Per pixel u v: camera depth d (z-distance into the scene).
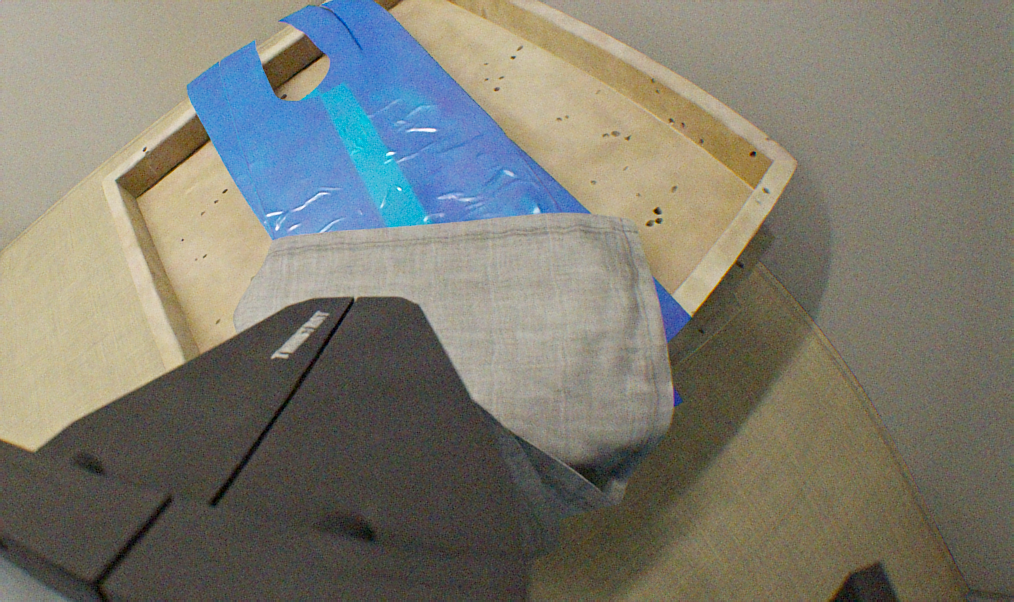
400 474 0.050
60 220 0.668
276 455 0.058
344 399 0.068
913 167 0.091
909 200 0.099
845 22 0.108
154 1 0.565
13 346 0.575
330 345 0.086
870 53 0.099
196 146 0.349
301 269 0.218
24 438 0.486
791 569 0.140
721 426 0.225
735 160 0.166
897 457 0.113
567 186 0.212
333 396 0.070
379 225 0.214
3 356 0.574
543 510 0.131
